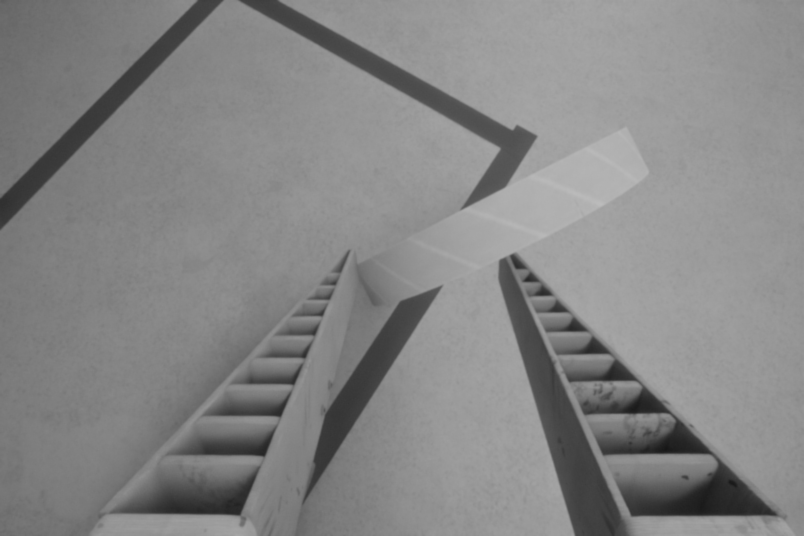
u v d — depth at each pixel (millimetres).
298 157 440
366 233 417
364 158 441
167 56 473
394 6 500
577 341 104
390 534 343
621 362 93
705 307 403
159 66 469
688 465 69
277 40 482
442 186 433
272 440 76
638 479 71
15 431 359
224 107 455
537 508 350
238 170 434
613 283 408
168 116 451
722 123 463
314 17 493
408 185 433
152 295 395
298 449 86
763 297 407
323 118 454
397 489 353
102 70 466
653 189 437
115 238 410
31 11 488
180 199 424
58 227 412
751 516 60
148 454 356
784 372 386
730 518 60
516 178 438
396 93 464
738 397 379
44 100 454
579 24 498
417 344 387
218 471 73
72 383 371
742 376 385
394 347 386
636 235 422
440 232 130
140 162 434
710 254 418
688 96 472
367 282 163
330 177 434
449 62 478
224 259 407
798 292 409
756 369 387
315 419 100
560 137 453
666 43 493
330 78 468
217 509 77
